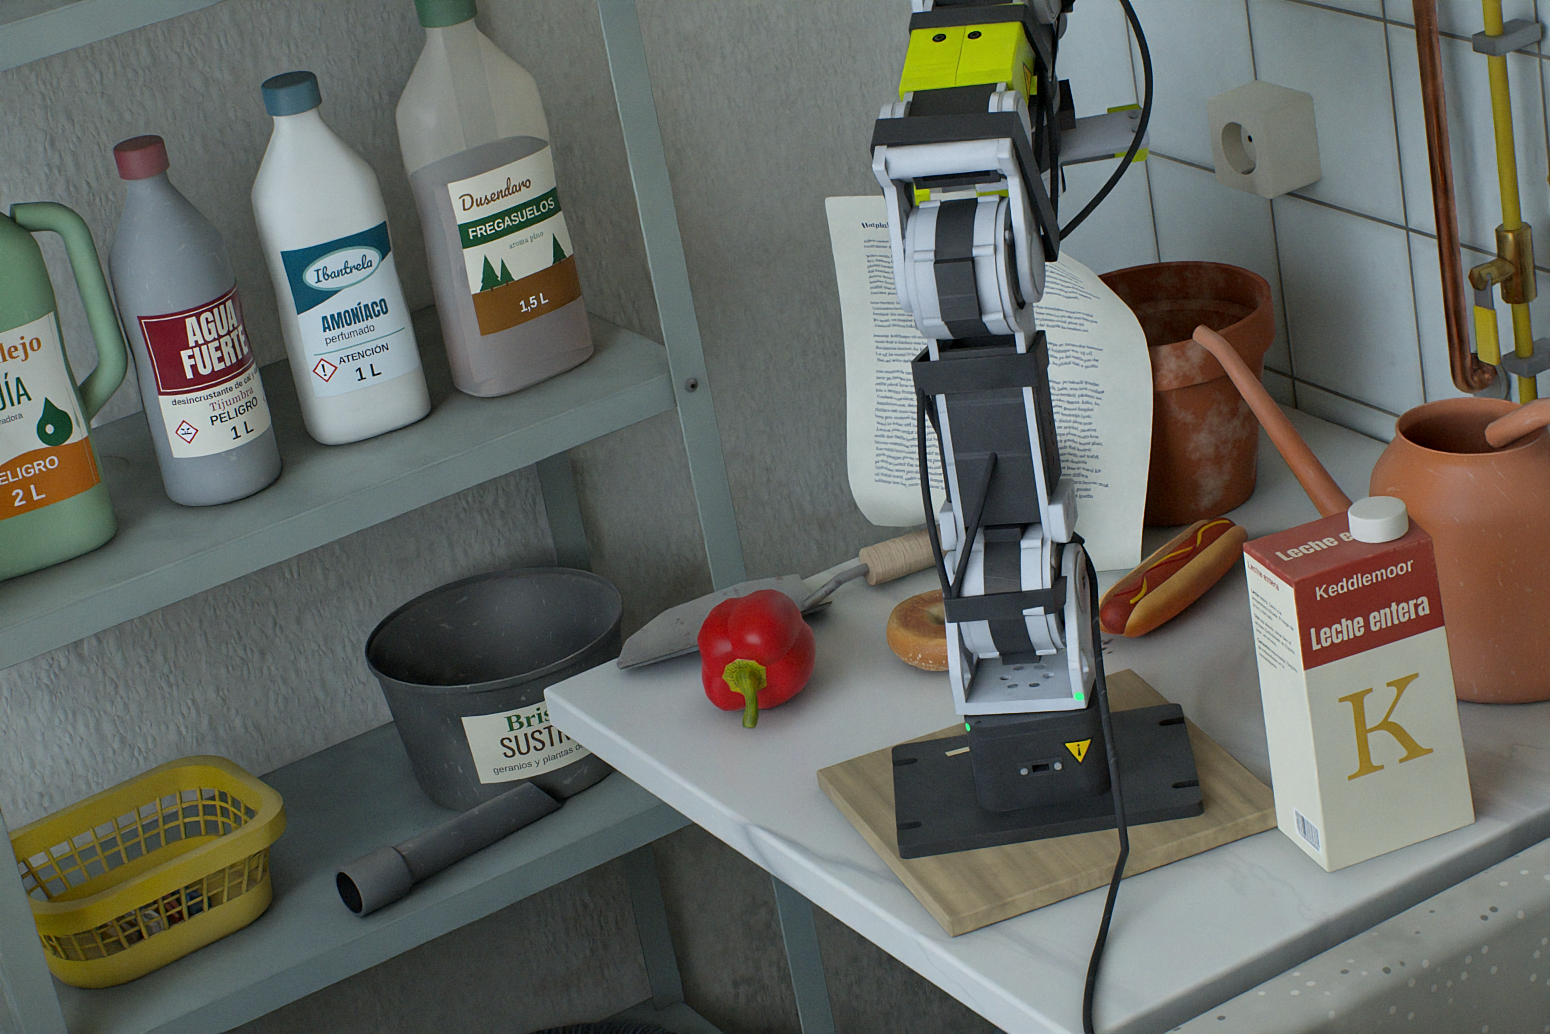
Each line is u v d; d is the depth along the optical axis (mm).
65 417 2345
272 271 2449
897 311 2408
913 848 2064
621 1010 3006
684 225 2829
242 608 2718
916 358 2030
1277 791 2035
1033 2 2077
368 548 2760
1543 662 2117
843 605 2429
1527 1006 1956
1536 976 1953
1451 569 2111
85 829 2578
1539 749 2082
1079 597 2050
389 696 2623
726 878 3026
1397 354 2481
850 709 2285
